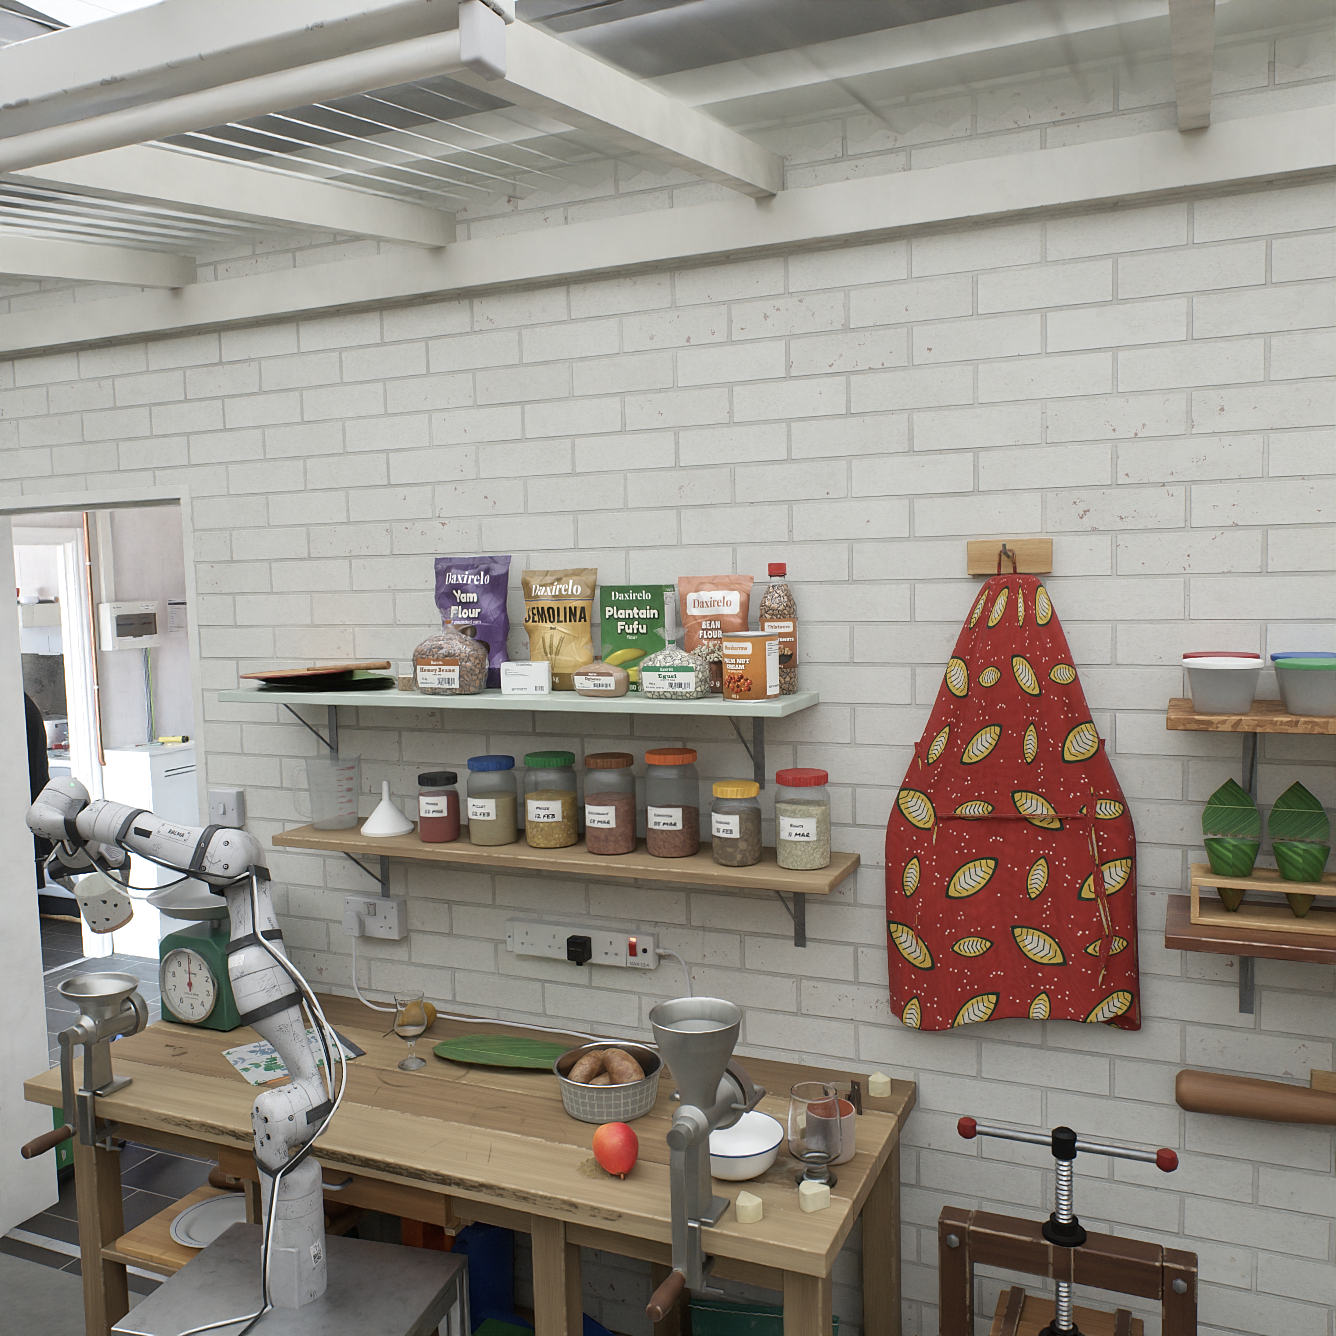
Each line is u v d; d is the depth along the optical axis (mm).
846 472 2171
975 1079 2170
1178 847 1998
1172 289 1931
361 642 2641
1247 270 1886
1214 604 1945
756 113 2141
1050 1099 2118
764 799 2289
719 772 2322
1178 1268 1820
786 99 2080
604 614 2312
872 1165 1912
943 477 2103
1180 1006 2018
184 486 2808
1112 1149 1863
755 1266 1807
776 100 2083
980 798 2052
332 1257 1989
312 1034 2506
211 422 2760
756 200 2155
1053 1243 1887
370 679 2471
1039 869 2029
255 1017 1880
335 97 884
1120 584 2000
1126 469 1982
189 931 2587
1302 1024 1945
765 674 2066
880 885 2211
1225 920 1822
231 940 1947
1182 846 1996
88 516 5812
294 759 2745
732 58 2004
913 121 2072
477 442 2479
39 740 3583
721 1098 1783
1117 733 2022
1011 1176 2158
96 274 2492
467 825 2554
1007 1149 2157
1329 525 1870
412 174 2419
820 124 2137
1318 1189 1956
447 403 2500
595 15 2111
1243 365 1899
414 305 2512
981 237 2043
